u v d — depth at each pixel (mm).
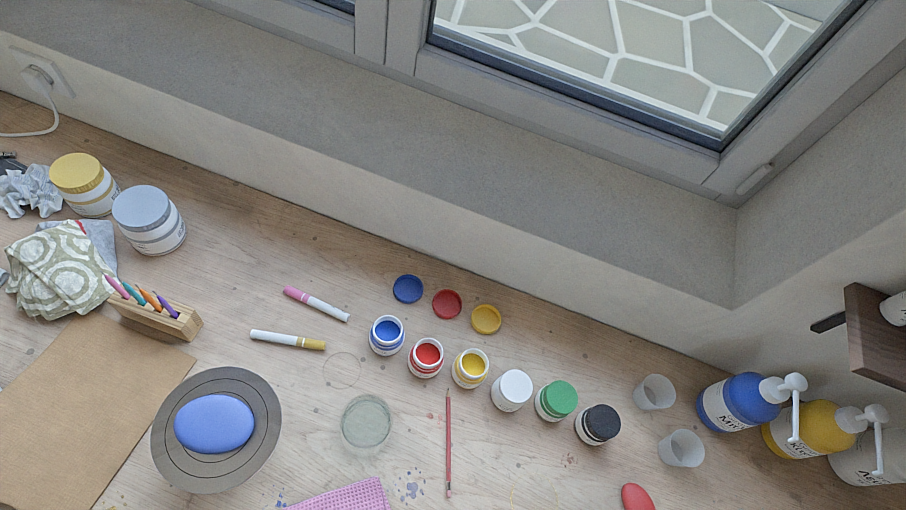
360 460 814
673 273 859
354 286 958
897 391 872
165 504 743
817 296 743
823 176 743
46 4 920
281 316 907
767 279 780
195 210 981
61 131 1017
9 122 1007
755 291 799
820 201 728
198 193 1000
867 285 693
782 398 806
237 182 1027
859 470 887
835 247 663
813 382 936
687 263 874
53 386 790
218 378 769
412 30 843
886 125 658
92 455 755
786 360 906
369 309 941
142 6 956
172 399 745
